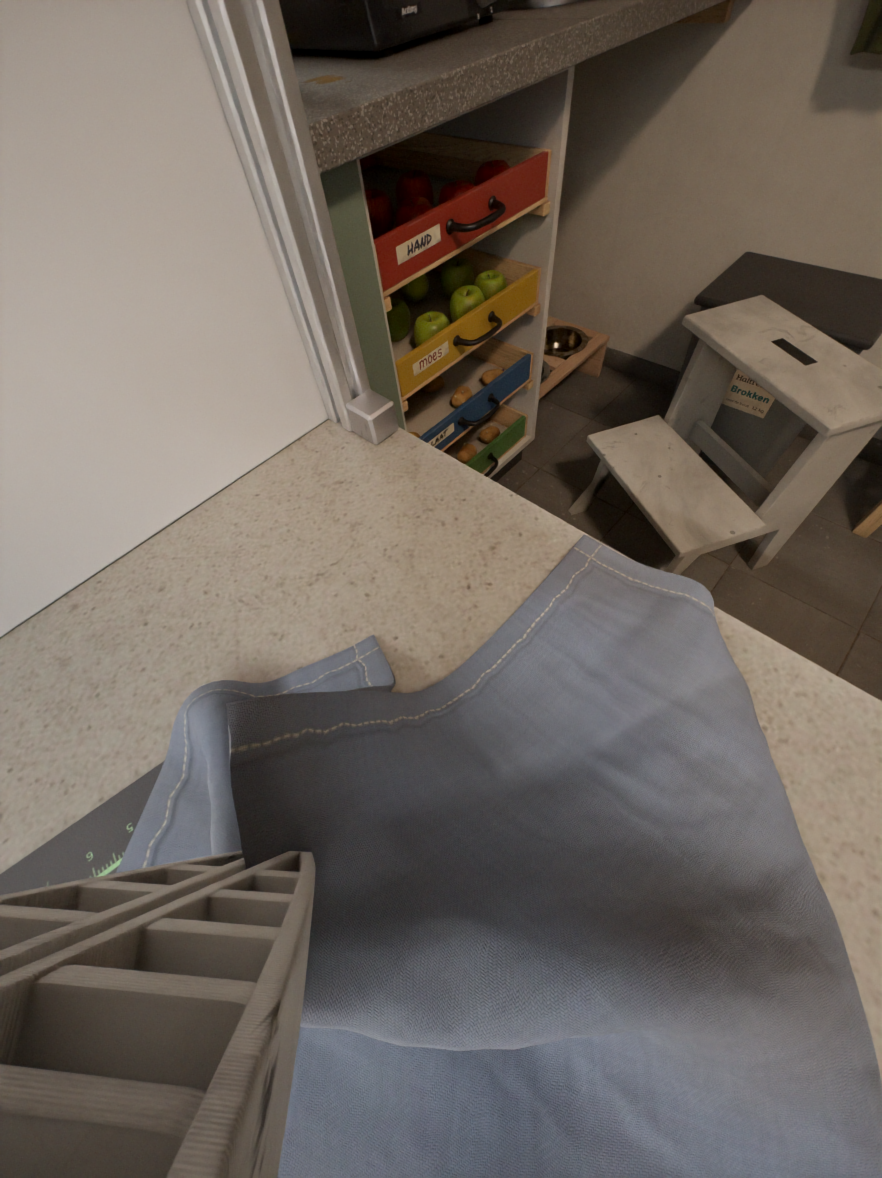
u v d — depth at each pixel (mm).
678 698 141
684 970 86
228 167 162
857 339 943
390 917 89
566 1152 97
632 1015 81
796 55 949
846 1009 92
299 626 182
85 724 167
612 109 1208
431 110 546
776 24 941
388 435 239
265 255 186
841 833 128
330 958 82
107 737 164
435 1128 99
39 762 161
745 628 164
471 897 95
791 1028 86
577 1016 81
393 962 83
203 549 210
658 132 1175
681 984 85
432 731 141
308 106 506
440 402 1169
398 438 240
